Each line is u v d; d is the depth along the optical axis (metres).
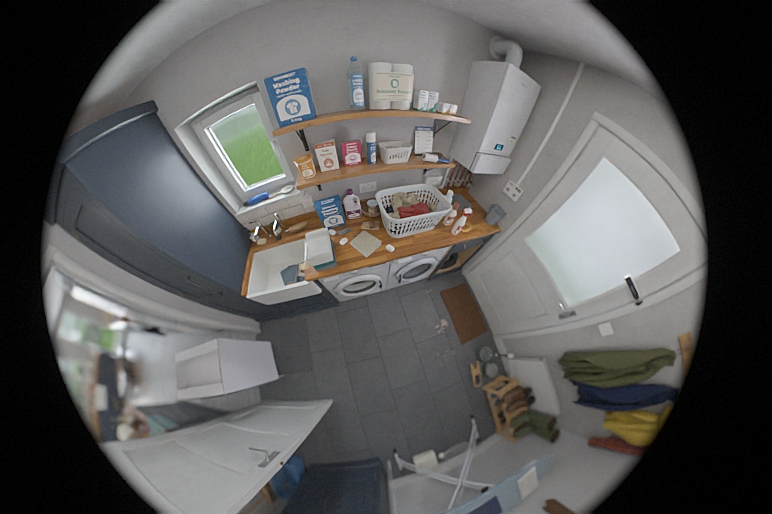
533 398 0.654
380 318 1.617
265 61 0.271
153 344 1.030
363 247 1.026
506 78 0.308
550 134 0.425
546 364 0.664
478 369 1.187
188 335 1.320
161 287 0.470
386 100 0.505
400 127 0.763
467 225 1.139
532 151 0.606
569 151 0.367
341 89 0.508
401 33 0.283
